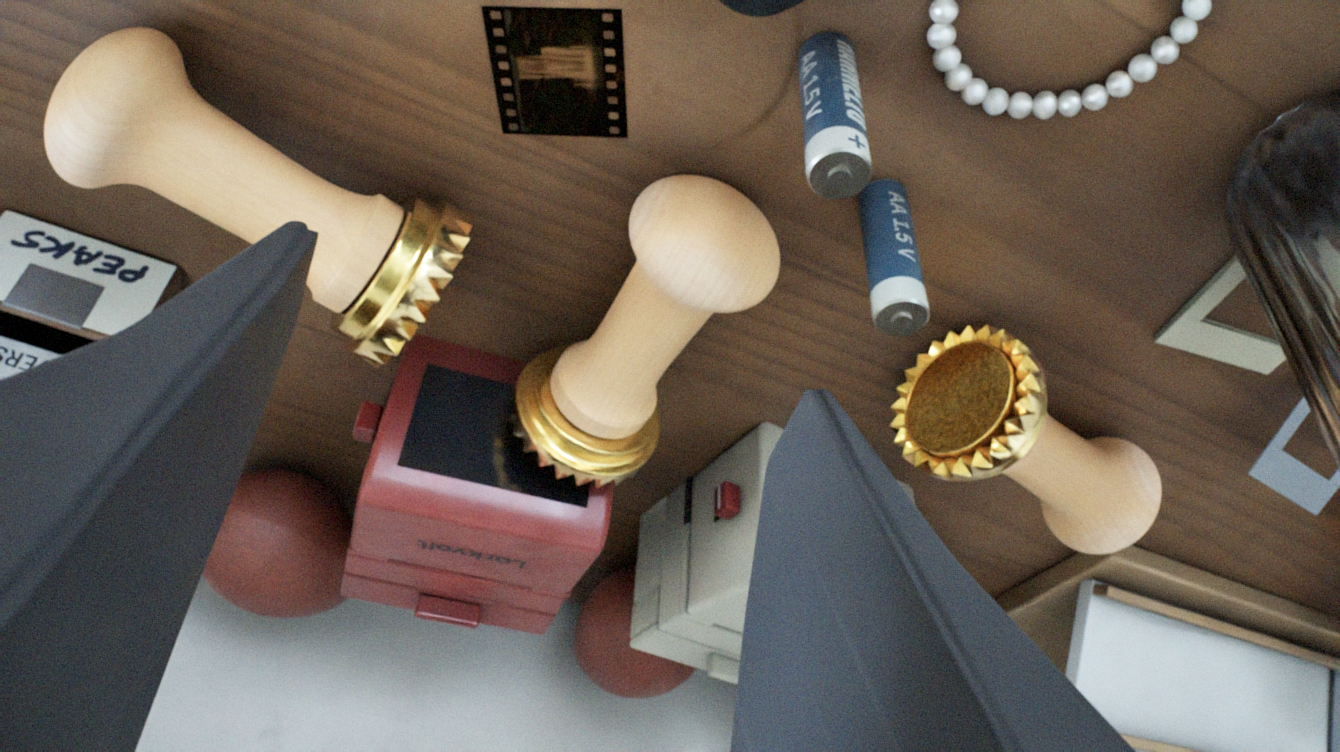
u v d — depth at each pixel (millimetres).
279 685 405
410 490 286
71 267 282
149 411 57
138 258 295
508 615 350
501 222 280
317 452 381
